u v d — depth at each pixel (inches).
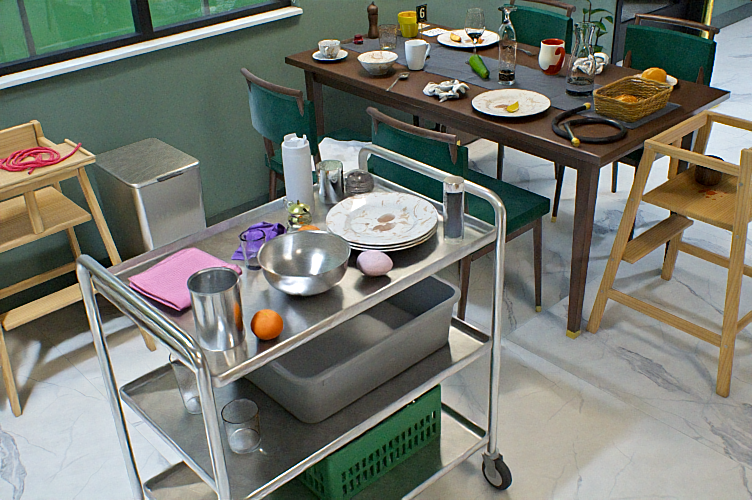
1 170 101.71
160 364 115.27
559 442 98.55
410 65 129.96
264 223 78.07
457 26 169.66
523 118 110.33
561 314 121.64
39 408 108.13
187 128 134.70
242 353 62.87
